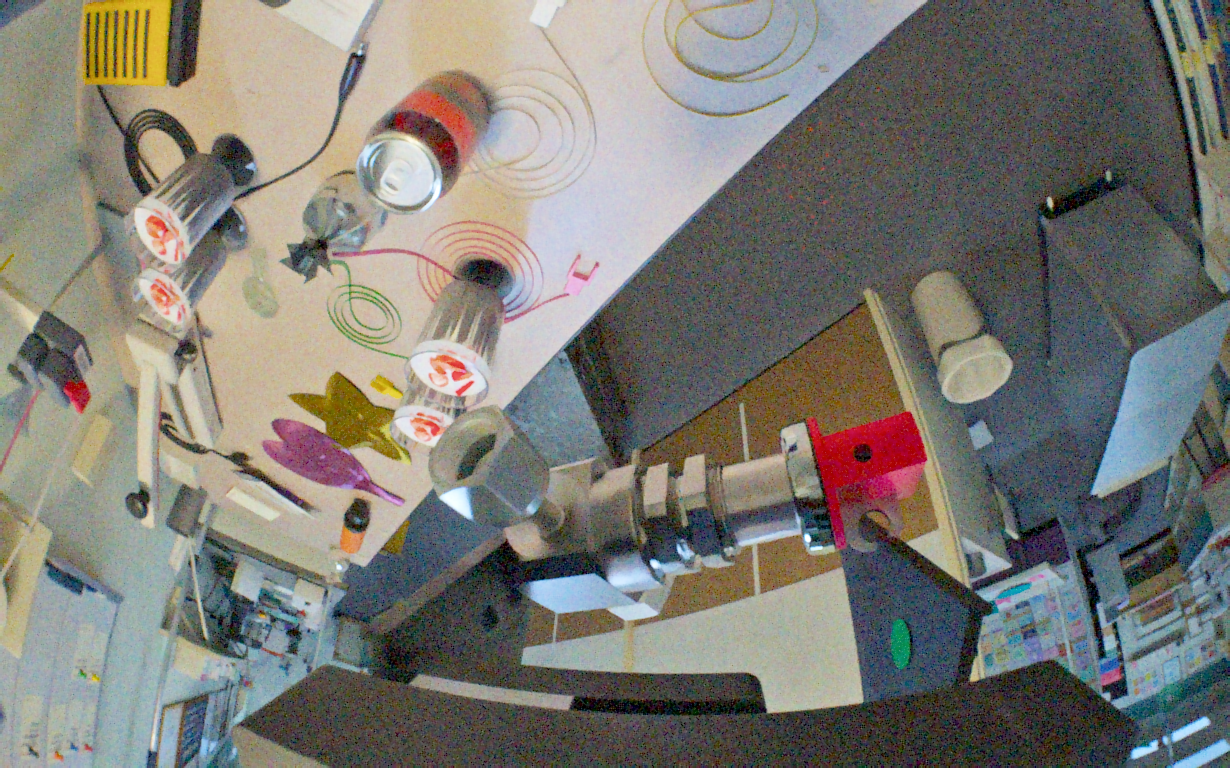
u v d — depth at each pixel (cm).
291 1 21.8
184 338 45.2
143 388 43.0
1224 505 146.0
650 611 14.0
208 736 202.3
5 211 18.1
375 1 23.3
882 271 147.9
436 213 38.6
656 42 27.7
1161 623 367.2
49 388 19.8
